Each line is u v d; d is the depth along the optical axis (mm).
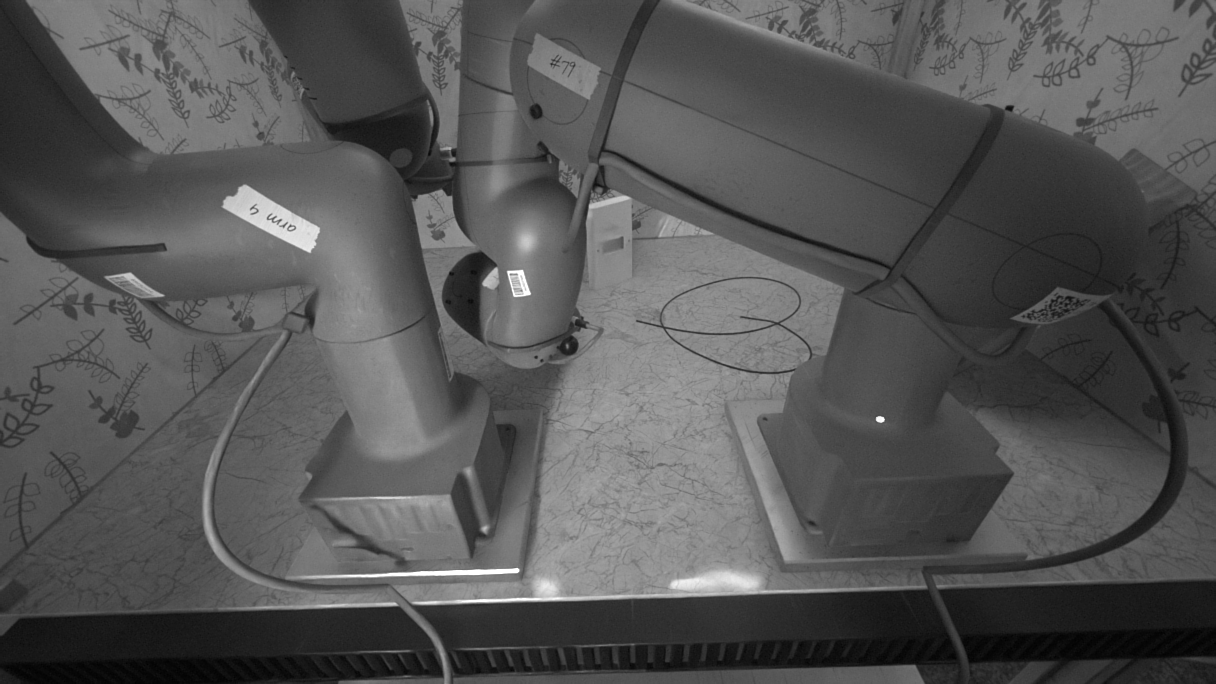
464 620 323
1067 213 156
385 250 264
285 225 238
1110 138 444
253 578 248
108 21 468
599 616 321
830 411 347
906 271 180
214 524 235
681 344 589
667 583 335
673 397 507
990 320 187
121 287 238
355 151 255
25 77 193
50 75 203
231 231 233
